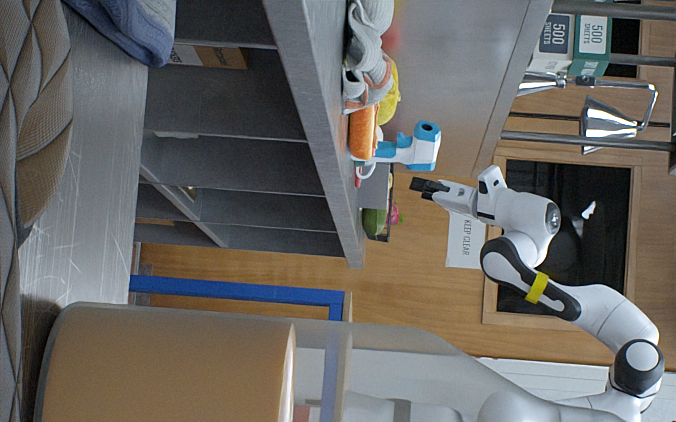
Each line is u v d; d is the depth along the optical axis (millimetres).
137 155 810
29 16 413
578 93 6774
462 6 2987
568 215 11870
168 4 756
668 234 6705
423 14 3072
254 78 2887
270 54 2890
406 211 6750
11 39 401
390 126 4339
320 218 4395
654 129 6749
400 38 3288
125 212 788
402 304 6713
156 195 4416
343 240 4268
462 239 6730
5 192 390
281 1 1733
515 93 3755
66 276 661
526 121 6770
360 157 3138
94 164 702
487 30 3159
